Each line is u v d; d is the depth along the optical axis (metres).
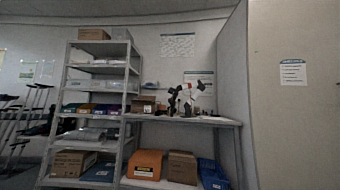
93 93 1.634
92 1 1.548
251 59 0.815
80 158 1.143
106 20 1.774
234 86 0.982
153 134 1.426
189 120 0.891
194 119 0.886
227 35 1.171
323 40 0.774
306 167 0.696
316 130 0.713
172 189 0.887
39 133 1.405
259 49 0.817
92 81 1.629
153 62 1.566
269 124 0.745
